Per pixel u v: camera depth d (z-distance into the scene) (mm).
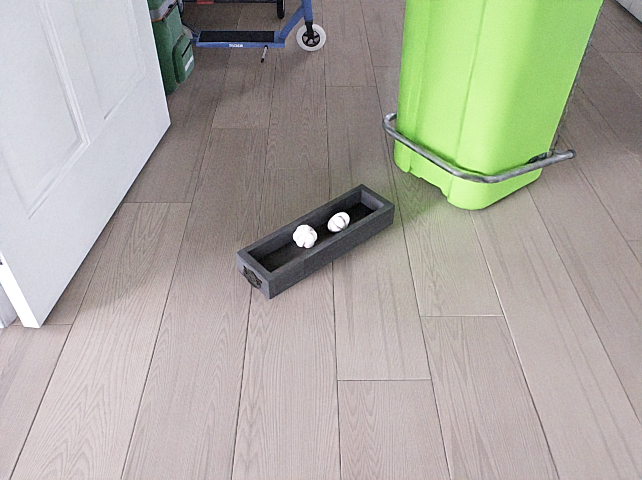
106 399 1093
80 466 992
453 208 1554
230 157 1727
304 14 2189
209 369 1148
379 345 1199
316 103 1990
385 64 2237
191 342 1198
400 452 1019
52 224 1221
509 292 1319
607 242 1457
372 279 1345
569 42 1311
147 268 1363
